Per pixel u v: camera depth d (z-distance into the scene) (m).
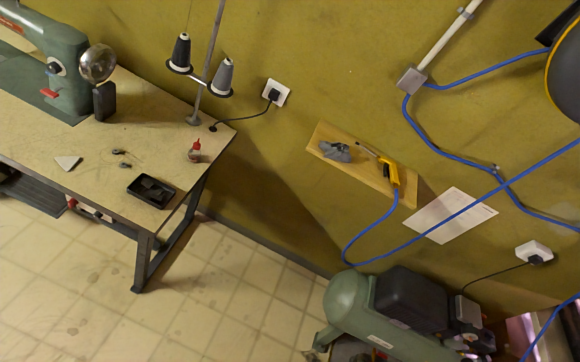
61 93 0.971
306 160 1.308
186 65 1.038
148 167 1.012
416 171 1.177
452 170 1.127
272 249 1.864
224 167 1.497
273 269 1.806
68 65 0.893
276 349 1.553
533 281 1.378
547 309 1.596
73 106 1.000
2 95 0.960
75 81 0.938
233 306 1.595
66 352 1.237
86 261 1.454
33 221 1.466
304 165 1.330
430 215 1.301
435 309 1.271
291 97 1.127
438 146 1.080
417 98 0.990
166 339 1.396
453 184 1.165
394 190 1.042
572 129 0.912
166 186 0.980
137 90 1.193
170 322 1.441
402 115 1.044
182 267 1.610
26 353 1.190
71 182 0.885
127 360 1.297
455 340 1.453
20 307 1.263
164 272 1.561
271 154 1.346
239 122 1.280
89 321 1.325
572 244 1.183
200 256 1.682
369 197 1.340
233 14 0.989
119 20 1.130
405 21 0.857
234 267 1.720
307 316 1.718
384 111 1.054
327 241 1.643
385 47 0.917
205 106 1.278
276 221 1.663
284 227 1.677
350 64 0.982
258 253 1.829
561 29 0.735
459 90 0.935
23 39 1.122
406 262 1.560
